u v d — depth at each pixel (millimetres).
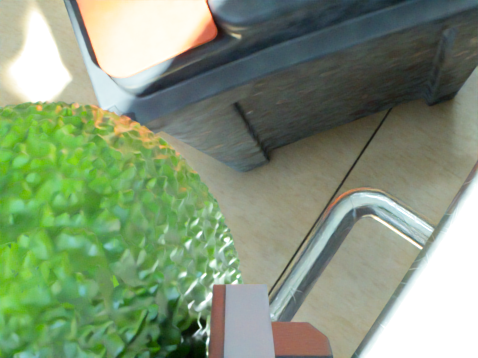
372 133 1046
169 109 645
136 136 119
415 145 1035
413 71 873
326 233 306
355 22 614
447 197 1029
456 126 1023
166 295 102
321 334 97
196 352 106
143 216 105
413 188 1038
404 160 1039
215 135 825
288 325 99
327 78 799
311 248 308
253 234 1081
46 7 1130
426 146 1032
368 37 613
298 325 99
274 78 641
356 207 304
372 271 1052
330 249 308
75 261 94
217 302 95
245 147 928
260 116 869
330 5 574
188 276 106
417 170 1036
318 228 309
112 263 97
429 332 219
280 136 1002
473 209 215
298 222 1069
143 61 589
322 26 613
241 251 1084
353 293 1058
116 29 594
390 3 600
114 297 94
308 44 622
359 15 610
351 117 1022
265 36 601
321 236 307
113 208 102
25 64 1138
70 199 99
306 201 1066
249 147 935
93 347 90
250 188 1080
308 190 1065
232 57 625
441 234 219
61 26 1126
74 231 97
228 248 123
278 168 1072
